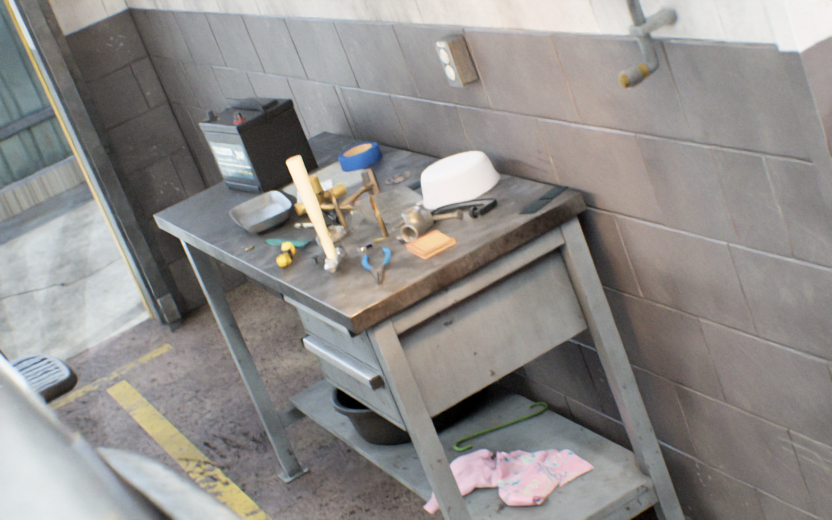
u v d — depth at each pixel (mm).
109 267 7632
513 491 3578
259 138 4143
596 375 3718
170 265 6448
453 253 3196
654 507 3521
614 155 3114
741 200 2763
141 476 2013
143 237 6250
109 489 1059
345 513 4329
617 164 3120
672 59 2749
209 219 4159
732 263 2896
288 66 4726
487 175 3504
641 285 3277
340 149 4328
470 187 3478
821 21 2395
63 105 6164
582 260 3299
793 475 3068
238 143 4152
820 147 2455
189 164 6415
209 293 4470
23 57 9504
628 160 3071
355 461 4609
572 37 3039
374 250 3404
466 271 3172
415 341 3223
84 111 6077
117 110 6260
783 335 2852
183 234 4173
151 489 1968
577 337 3712
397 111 4079
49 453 1012
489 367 3303
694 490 3521
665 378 3391
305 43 4485
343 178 4030
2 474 920
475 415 4080
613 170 3148
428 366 3244
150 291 6424
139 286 6540
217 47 5328
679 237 3030
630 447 3737
